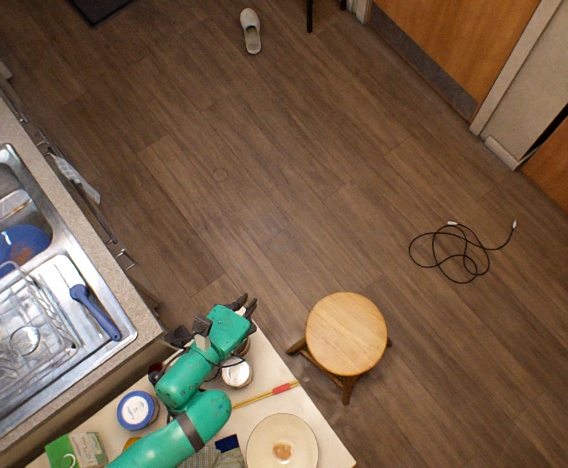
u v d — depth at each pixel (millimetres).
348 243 2433
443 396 2199
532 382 2212
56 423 1431
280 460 1442
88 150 2625
